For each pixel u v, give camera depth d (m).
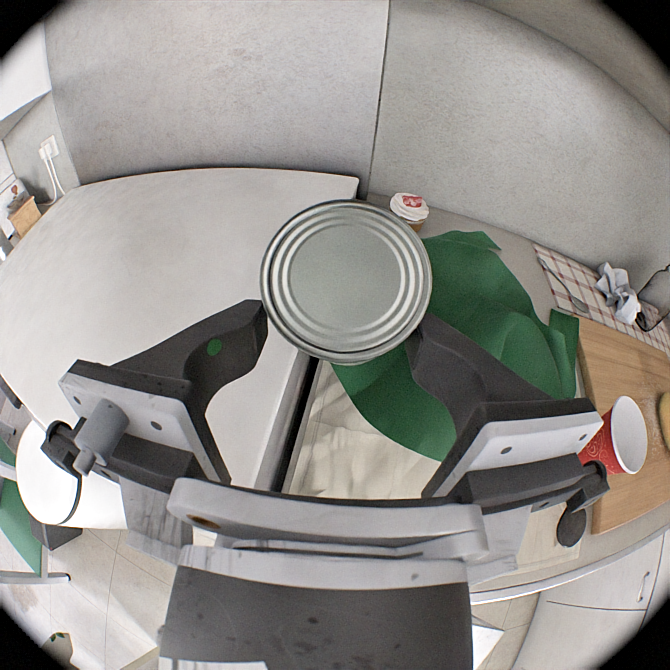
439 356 0.096
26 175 0.491
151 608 0.551
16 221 0.429
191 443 0.054
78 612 0.367
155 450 0.053
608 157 0.248
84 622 0.341
